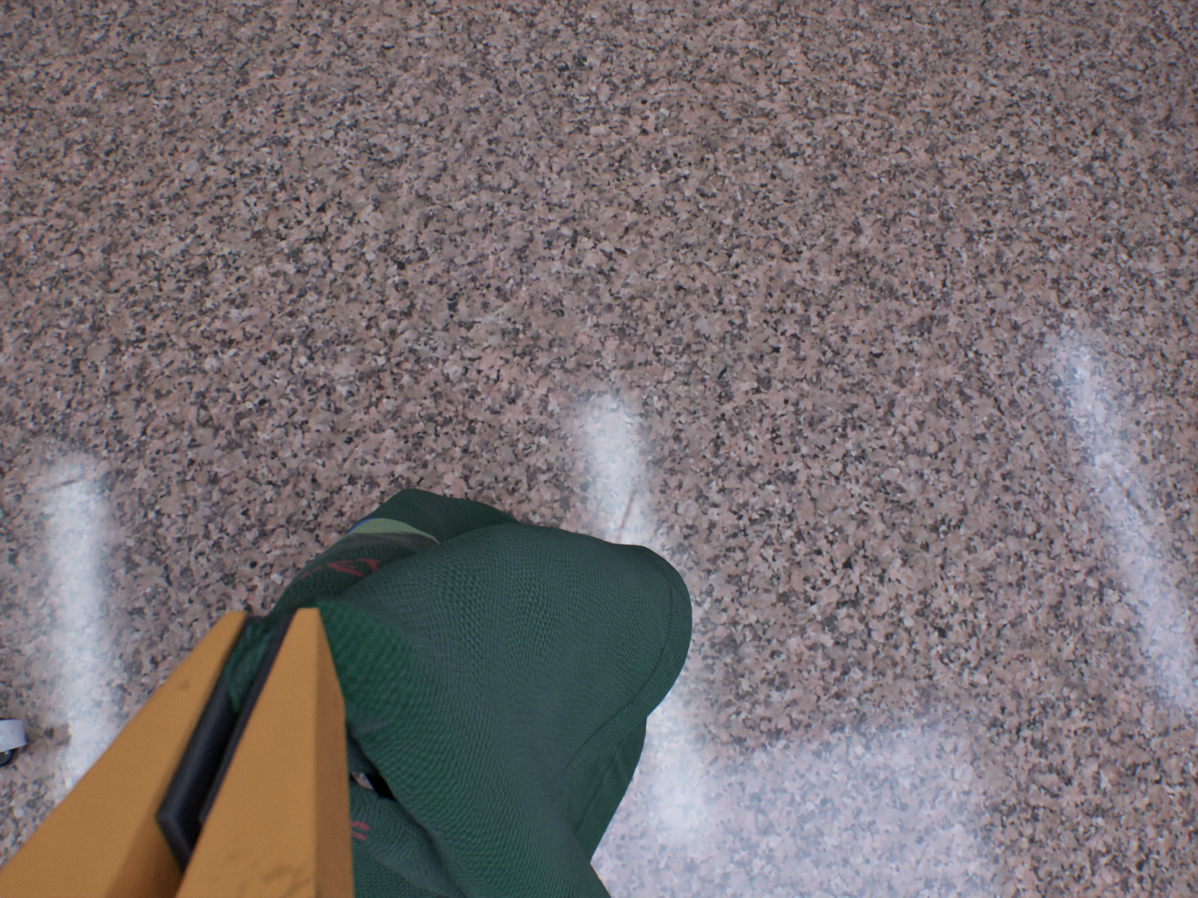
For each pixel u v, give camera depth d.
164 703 0.098
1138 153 0.704
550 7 0.701
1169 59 0.741
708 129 0.675
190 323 0.599
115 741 0.093
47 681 0.522
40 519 0.551
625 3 0.707
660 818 0.526
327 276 0.616
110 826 0.082
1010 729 0.556
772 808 0.532
